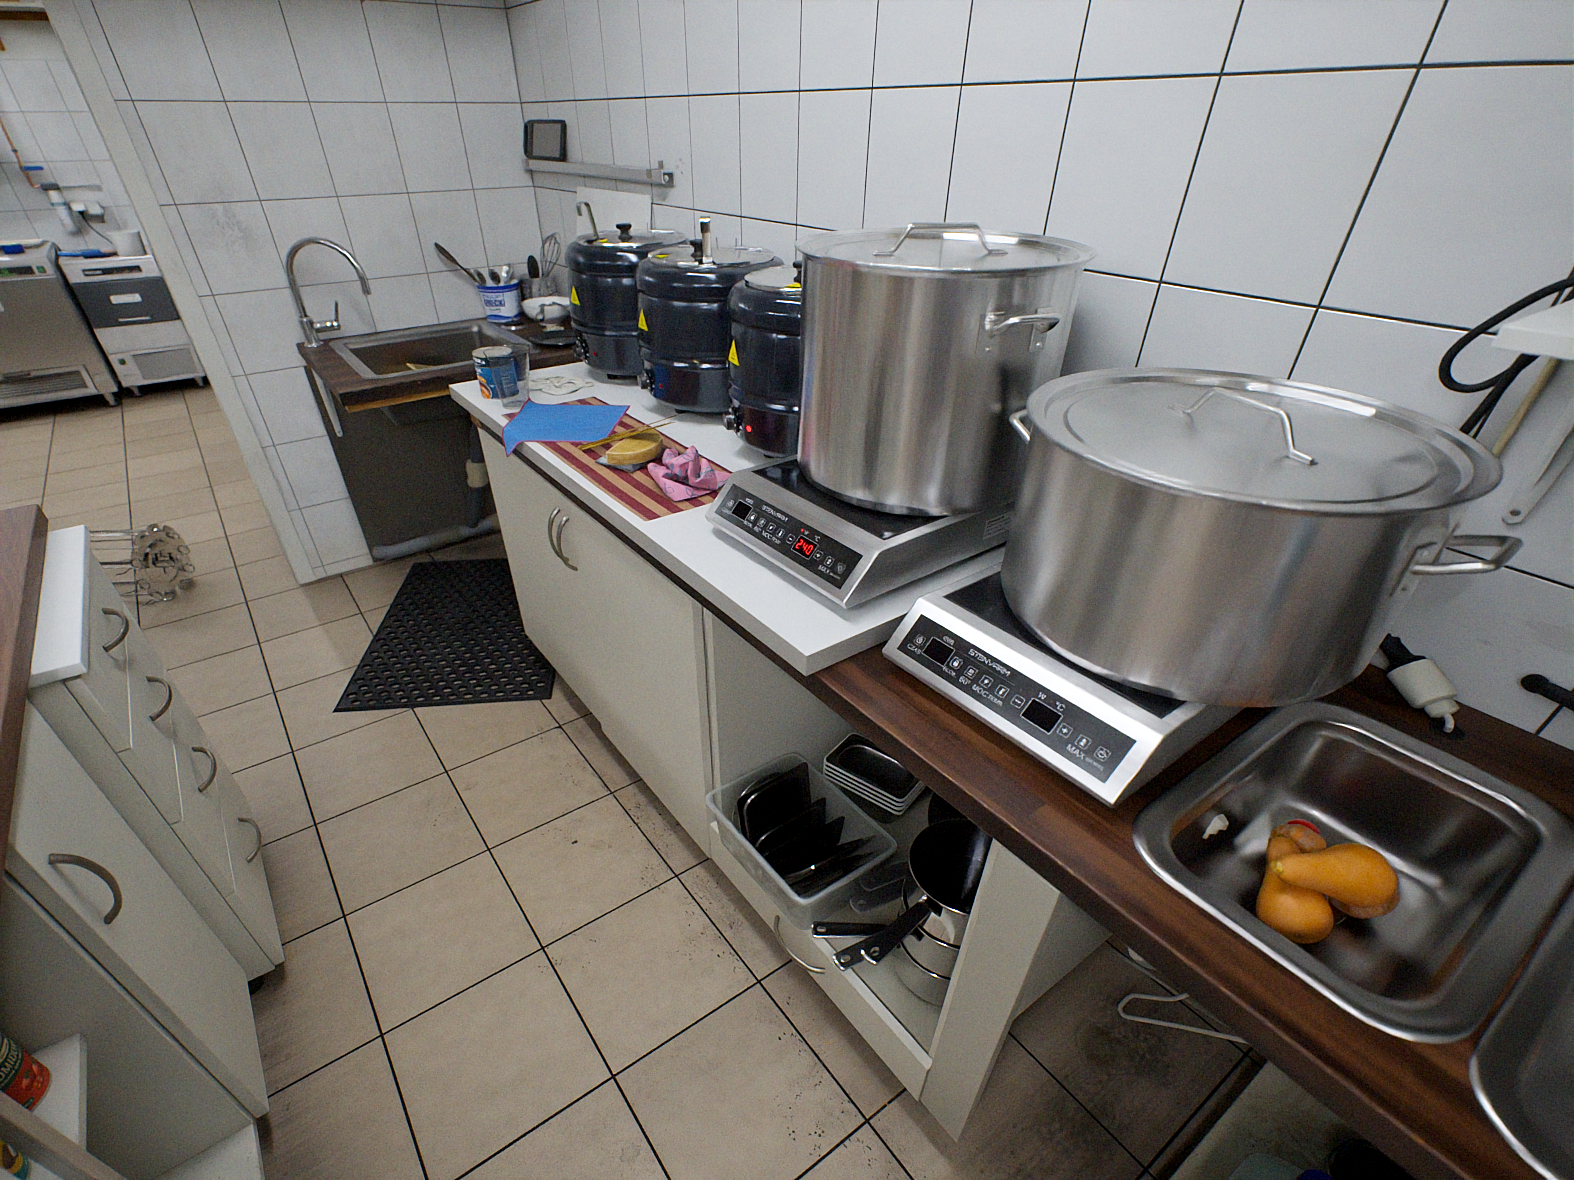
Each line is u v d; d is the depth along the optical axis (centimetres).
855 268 89.8
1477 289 78.6
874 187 137.7
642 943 153.9
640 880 166.7
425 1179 119.5
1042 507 80.4
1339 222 85.8
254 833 166.2
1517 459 80.8
